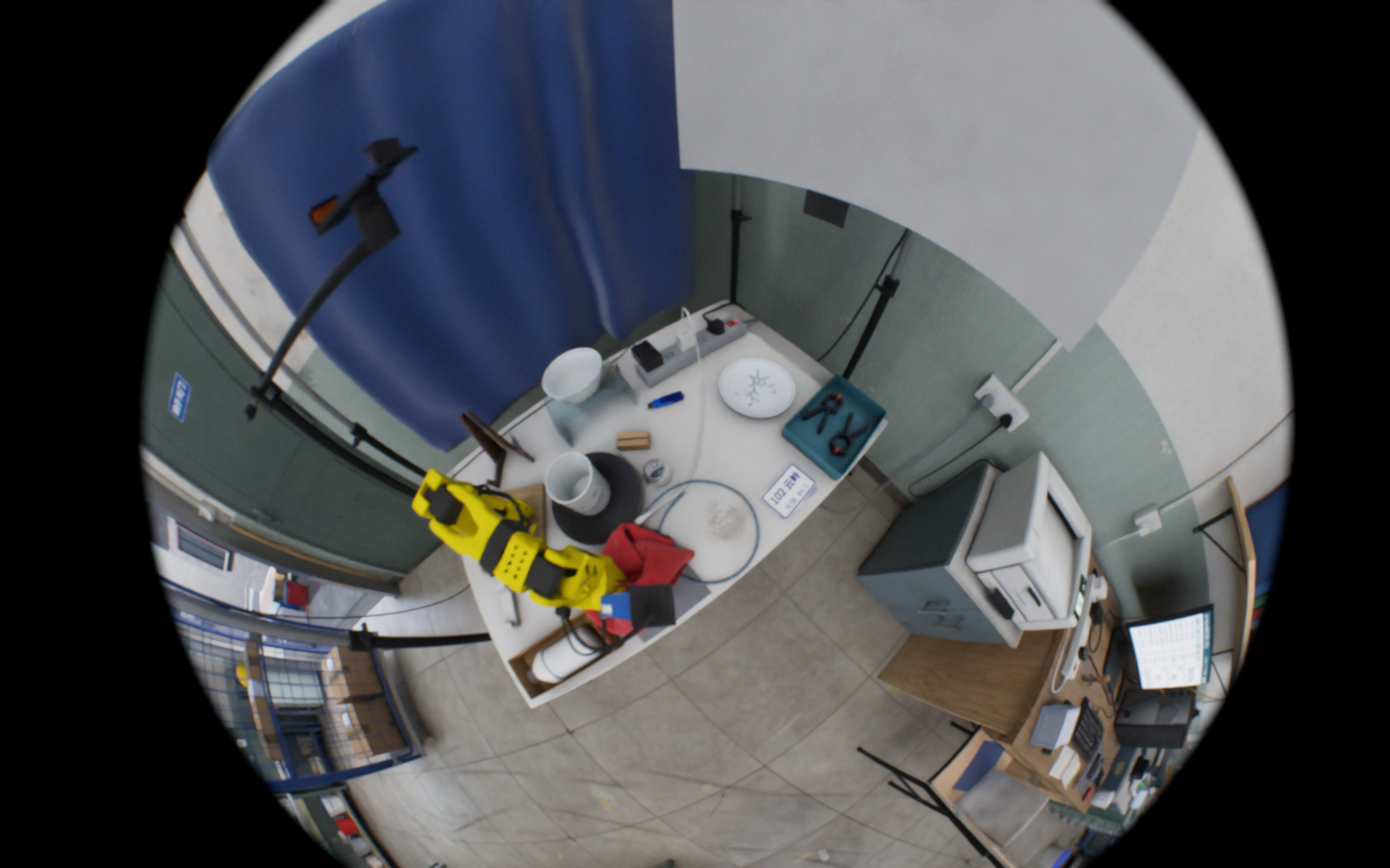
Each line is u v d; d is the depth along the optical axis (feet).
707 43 0.328
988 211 0.289
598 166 1.153
